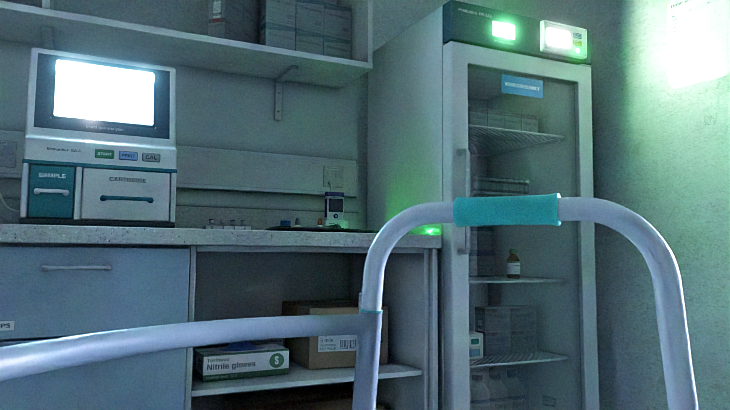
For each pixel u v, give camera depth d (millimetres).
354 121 2360
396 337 1945
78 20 1692
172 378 1457
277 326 657
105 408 1391
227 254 2092
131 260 1436
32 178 1454
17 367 444
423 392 1784
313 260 2229
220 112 2132
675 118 1930
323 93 2311
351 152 2345
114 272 1418
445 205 694
